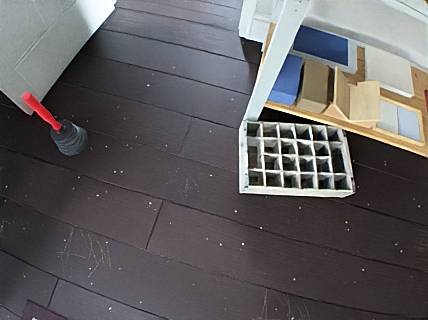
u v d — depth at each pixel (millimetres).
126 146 1083
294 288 894
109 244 930
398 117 955
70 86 1193
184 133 1117
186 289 883
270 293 886
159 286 883
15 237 917
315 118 941
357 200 1029
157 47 1303
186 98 1187
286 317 855
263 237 961
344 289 894
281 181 955
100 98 1171
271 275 910
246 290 888
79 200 987
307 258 936
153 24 1369
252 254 936
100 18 1324
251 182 1033
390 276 912
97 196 996
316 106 908
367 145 1131
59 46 1123
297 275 912
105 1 1301
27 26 915
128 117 1138
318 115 945
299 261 931
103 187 1011
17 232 925
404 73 1026
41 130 1098
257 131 1103
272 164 1068
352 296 884
